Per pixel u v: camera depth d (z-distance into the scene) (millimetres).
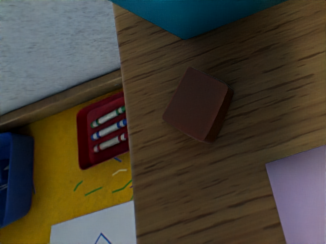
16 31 375
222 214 119
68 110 630
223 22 136
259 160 121
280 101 125
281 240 111
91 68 533
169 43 148
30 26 373
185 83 128
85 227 547
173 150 132
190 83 128
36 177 602
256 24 139
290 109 123
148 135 137
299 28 132
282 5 138
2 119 595
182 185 126
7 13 341
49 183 591
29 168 599
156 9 109
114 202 547
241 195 119
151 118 139
